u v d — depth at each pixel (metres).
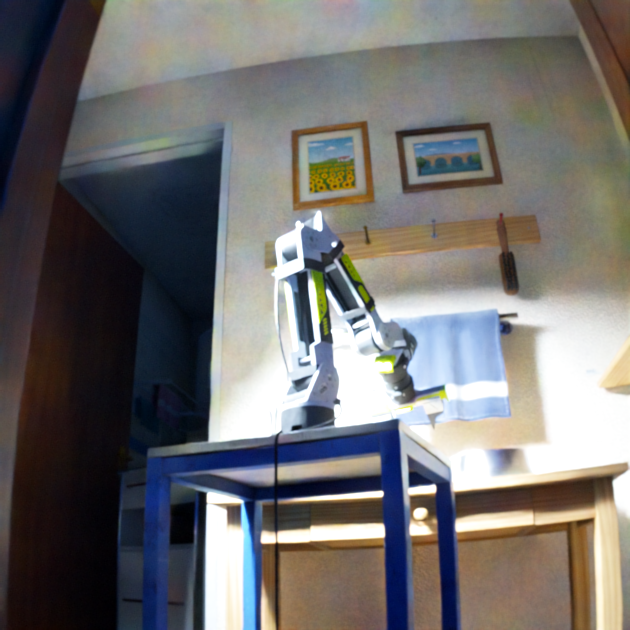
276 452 0.871
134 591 2.020
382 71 2.236
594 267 1.786
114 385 2.787
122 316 2.934
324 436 0.884
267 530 1.316
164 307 4.050
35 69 0.396
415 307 1.849
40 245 0.409
